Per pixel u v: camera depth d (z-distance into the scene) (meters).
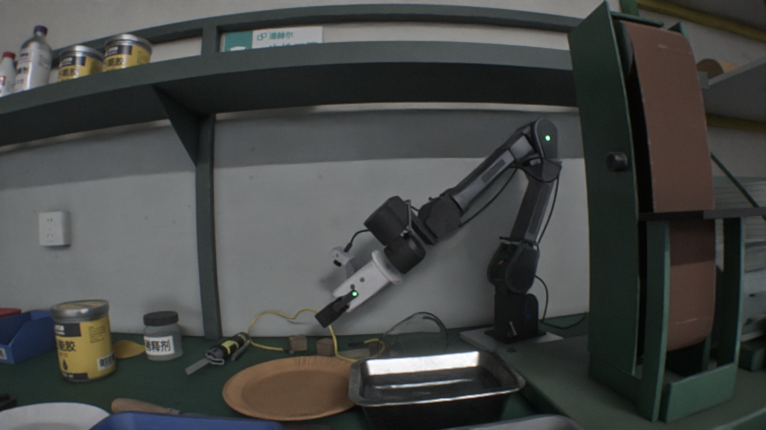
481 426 0.312
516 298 0.647
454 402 0.364
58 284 0.754
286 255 0.786
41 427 0.319
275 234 0.786
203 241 0.754
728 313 0.305
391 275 0.624
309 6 0.771
